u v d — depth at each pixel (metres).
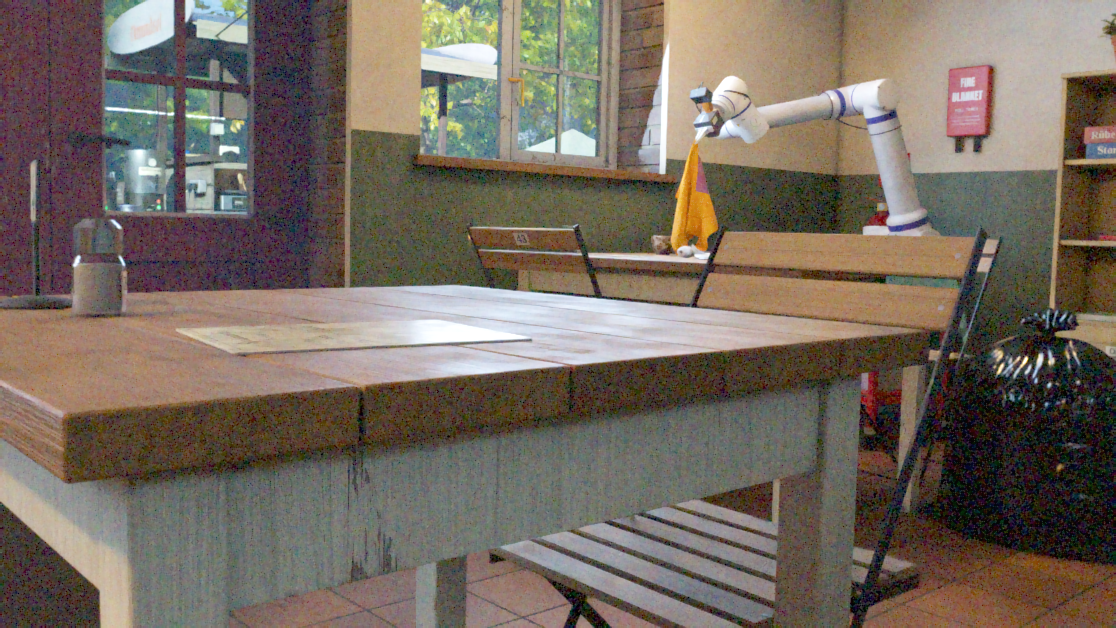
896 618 2.195
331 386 0.491
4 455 0.683
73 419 0.408
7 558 1.767
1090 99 3.841
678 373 0.653
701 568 1.143
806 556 0.867
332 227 3.153
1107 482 2.598
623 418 0.694
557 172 3.563
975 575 2.486
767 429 0.805
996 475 2.721
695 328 0.835
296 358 0.591
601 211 3.765
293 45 3.181
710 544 1.232
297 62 3.183
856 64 4.677
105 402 0.433
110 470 0.419
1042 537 2.650
